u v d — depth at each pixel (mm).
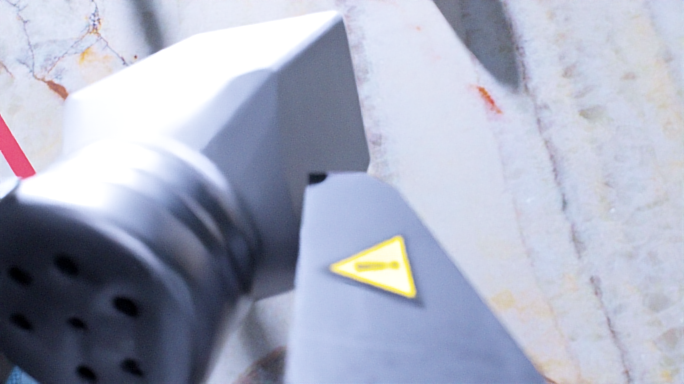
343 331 66
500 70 318
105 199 69
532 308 296
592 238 298
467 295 70
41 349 80
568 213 301
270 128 93
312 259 76
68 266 98
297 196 100
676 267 290
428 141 316
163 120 89
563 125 309
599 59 312
